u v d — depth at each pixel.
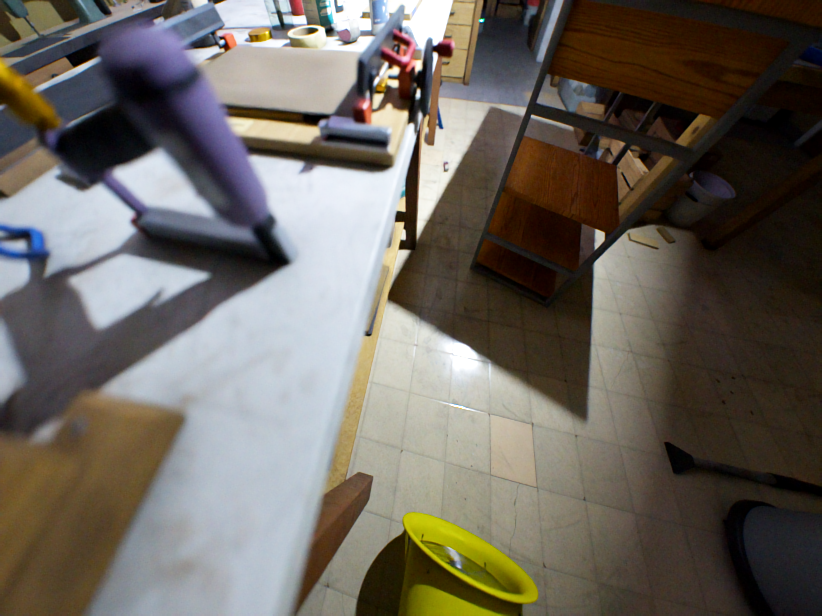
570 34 0.527
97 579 0.116
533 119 2.137
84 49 1.182
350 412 0.746
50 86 0.500
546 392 0.960
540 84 0.602
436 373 1.002
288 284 0.220
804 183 0.969
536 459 0.845
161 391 0.172
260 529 0.134
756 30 0.379
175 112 0.117
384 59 0.326
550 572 0.698
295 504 0.140
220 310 0.206
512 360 1.028
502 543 0.733
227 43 0.488
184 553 0.128
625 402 0.937
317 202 0.278
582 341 1.069
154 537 0.131
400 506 0.783
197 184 0.146
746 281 1.232
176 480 0.145
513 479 0.817
